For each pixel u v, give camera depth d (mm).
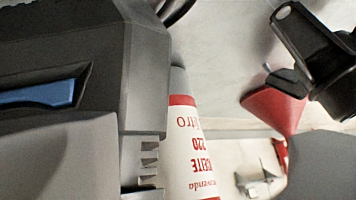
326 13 342
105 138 97
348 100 300
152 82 180
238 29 332
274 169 5467
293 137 70
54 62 165
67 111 164
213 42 346
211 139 4776
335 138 76
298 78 361
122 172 168
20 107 162
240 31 336
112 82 166
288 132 532
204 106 554
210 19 302
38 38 166
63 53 166
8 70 163
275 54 412
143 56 176
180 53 352
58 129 74
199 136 353
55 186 75
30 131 68
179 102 353
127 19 171
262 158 5380
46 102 164
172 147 331
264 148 5525
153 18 193
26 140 67
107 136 99
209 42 344
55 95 164
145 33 177
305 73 299
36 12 176
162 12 259
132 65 170
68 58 166
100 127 92
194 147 339
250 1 290
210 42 344
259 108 536
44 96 163
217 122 4547
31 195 69
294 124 531
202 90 477
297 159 54
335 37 282
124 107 167
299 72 334
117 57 168
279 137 5936
